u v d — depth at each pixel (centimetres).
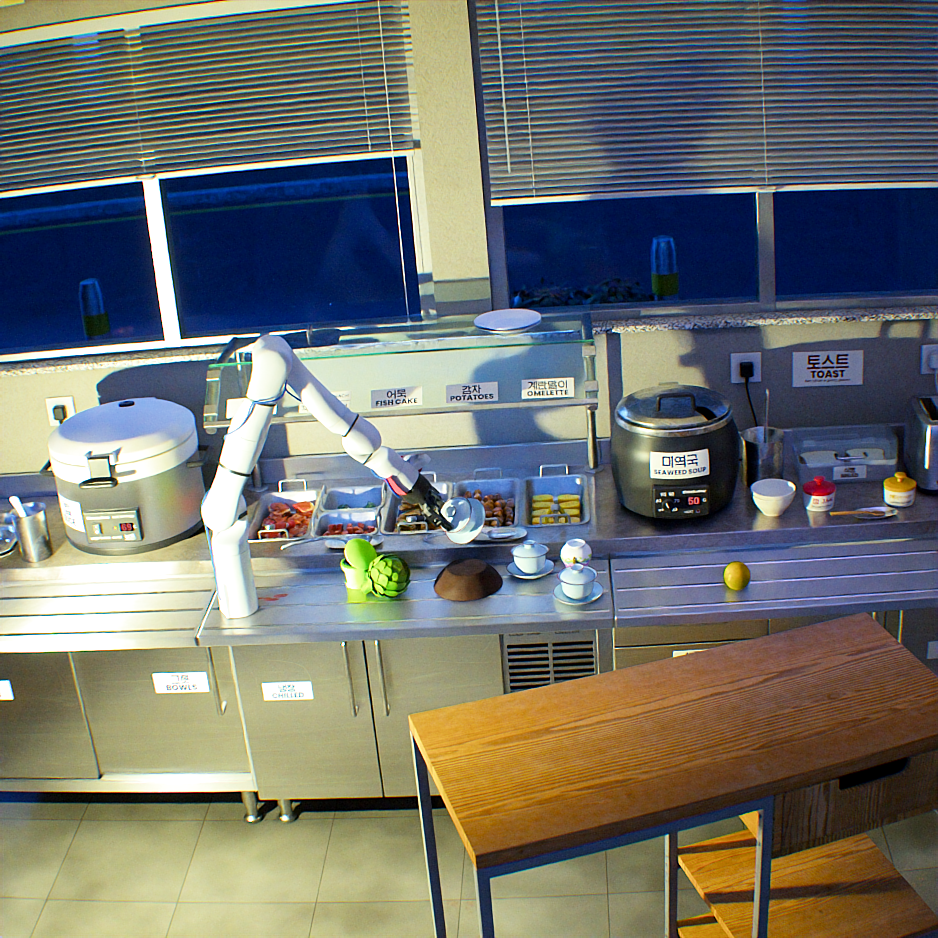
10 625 372.6
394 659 392.9
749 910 301.7
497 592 369.2
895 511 378.0
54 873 408.3
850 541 378.1
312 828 423.2
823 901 301.3
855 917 294.9
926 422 382.8
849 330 409.4
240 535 362.1
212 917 386.8
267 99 393.7
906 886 302.0
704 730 277.9
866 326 408.6
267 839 419.5
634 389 420.1
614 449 387.0
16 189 407.2
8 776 423.9
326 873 402.6
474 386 373.9
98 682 410.8
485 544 383.2
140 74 391.2
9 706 413.4
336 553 385.8
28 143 400.5
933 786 272.4
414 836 416.1
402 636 356.8
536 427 426.3
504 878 394.6
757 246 407.7
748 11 377.1
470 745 280.5
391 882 396.8
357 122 394.3
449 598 367.2
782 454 398.3
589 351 375.2
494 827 255.2
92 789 422.8
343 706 399.7
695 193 397.1
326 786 410.9
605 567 376.9
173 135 399.7
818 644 303.7
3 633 368.2
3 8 383.0
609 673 301.0
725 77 384.2
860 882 305.6
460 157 395.8
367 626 358.1
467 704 294.5
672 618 351.2
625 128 392.8
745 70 382.7
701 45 382.7
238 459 347.7
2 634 367.5
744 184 395.4
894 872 307.1
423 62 385.7
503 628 354.6
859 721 274.9
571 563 371.6
